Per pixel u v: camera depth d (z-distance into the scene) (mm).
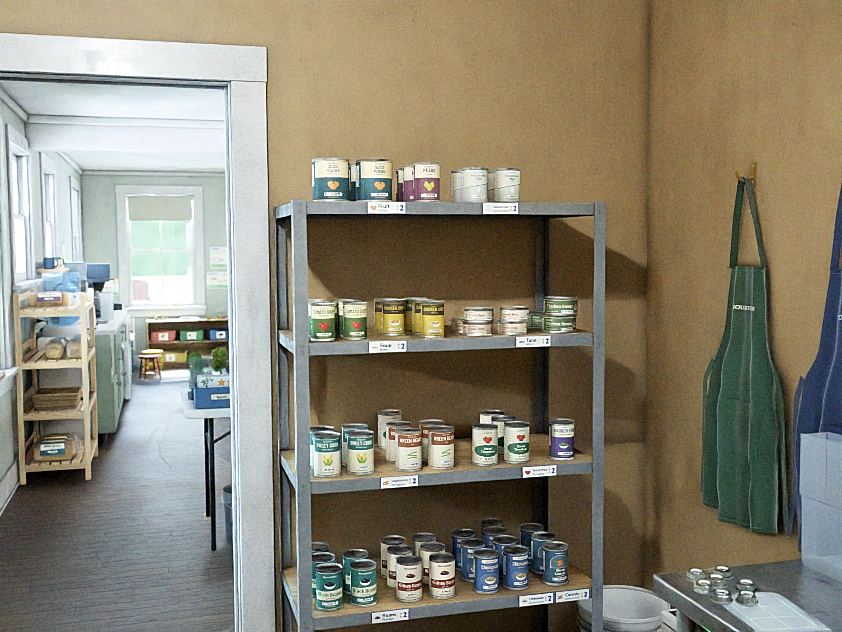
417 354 3072
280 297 2912
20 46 2674
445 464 2669
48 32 2711
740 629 1645
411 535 3109
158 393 9954
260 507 2949
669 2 3088
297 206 2471
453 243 3078
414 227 3040
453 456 2693
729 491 2761
